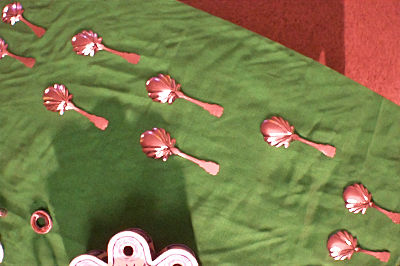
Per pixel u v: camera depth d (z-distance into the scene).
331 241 0.440
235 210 0.453
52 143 0.469
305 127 0.478
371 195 0.455
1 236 0.439
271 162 0.467
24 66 0.494
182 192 0.458
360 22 1.487
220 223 0.450
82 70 0.492
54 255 0.436
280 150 0.471
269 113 0.481
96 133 0.473
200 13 0.513
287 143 0.468
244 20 1.475
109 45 0.501
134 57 0.494
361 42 1.465
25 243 0.439
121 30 0.506
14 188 0.455
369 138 0.475
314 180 0.462
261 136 0.474
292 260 0.439
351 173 0.464
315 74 0.494
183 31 0.506
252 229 0.448
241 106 0.483
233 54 0.499
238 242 0.444
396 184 0.461
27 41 0.503
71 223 0.447
